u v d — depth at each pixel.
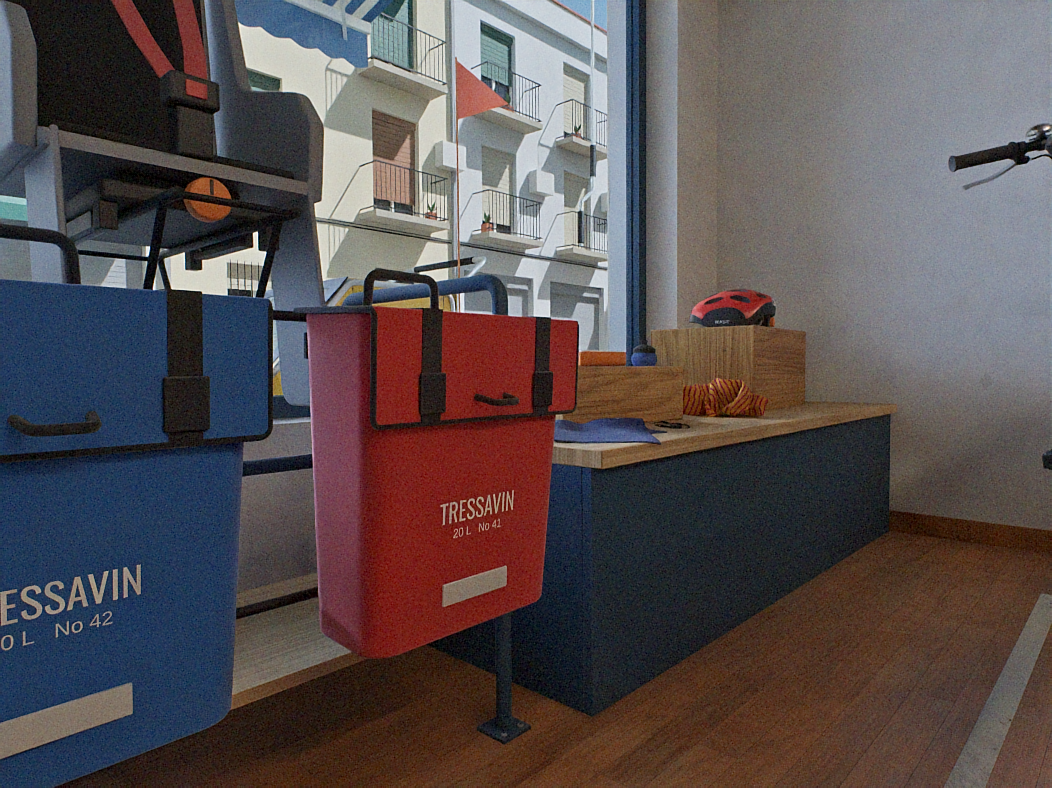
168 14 1.014
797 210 2.457
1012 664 1.259
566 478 1.101
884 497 2.230
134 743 0.530
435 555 0.739
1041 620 1.473
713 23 2.617
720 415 1.768
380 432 0.676
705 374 1.950
